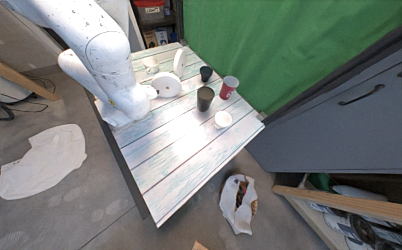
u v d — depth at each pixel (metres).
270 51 0.437
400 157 0.447
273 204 1.131
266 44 0.433
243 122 0.588
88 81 0.294
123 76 0.201
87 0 0.131
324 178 1.090
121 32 0.157
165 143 0.478
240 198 1.106
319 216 0.930
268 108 0.584
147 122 0.511
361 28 0.266
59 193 0.939
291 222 1.081
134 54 0.717
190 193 0.405
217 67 0.717
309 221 0.951
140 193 0.387
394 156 0.458
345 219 0.811
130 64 0.197
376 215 0.533
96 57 0.147
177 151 0.469
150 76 0.647
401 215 0.475
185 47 0.836
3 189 0.889
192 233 0.941
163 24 1.503
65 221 0.868
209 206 1.046
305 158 0.785
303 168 0.841
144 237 0.889
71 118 1.244
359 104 0.461
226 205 0.985
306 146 0.734
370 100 0.434
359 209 0.582
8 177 0.929
